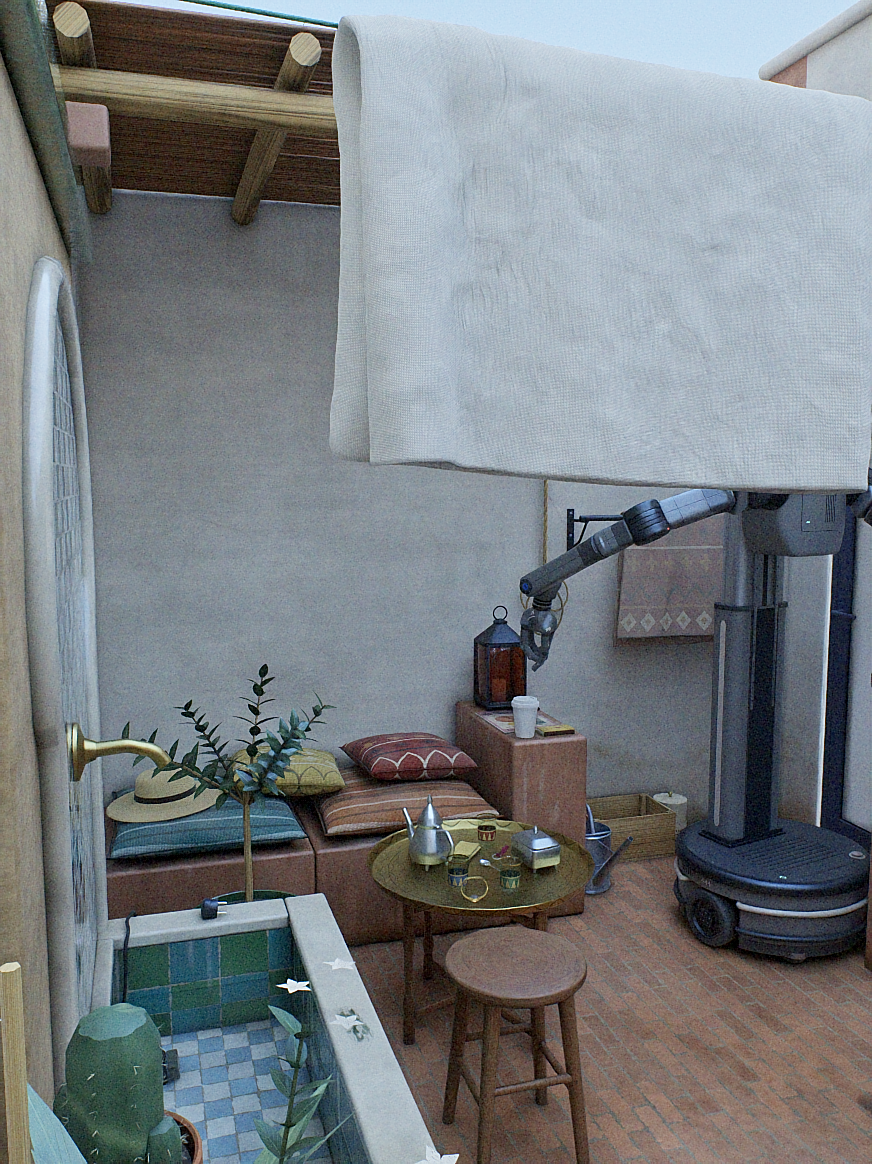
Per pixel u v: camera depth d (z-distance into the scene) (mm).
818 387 840
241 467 3294
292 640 3410
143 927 1971
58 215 1596
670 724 3893
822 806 3822
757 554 3001
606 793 3842
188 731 3340
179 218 3151
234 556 3320
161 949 1964
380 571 3475
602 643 3765
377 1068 1501
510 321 773
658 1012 2602
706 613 3668
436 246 724
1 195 922
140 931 1954
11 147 1014
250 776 2431
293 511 3362
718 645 3069
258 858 2847
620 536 2674
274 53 2098
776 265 830
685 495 2670
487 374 776
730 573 3028
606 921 3133
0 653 857
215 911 2001
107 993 1720
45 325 1103
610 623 3765
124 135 2604
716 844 3094
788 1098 2242
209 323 3213
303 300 3293
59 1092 834
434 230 721
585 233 776
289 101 2066
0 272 897
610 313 787
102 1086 779
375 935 2978
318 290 3304
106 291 3111
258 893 2669
